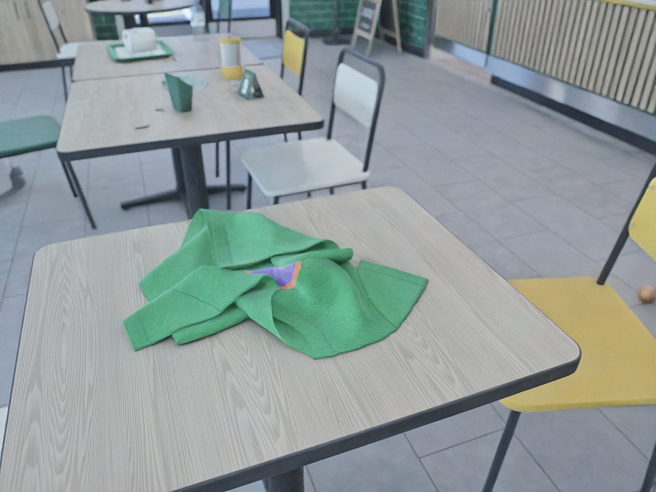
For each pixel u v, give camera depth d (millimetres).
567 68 3776
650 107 3206
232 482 578
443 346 746
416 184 2932
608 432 1514
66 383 682
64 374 696
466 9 4779
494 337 762
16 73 5076
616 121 3480
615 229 2517
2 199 2769
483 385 683
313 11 6380
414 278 879
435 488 1367
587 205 2728
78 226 2526
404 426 645
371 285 862
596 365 1116
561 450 1463
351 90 2017
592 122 3733
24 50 5029
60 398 661
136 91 1840
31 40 5008
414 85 4671
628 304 2024
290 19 2596
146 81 1953
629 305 2018
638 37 3190
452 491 1359
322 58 5560
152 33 2375
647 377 1082
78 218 2593
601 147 3430
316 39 6442
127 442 606
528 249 2361
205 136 1471
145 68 2124
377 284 864
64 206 2701
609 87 3477
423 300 836
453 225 2544
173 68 2122
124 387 678
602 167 3151
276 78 1985
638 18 3164
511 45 4310
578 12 3584
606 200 2778
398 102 4235
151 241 985
